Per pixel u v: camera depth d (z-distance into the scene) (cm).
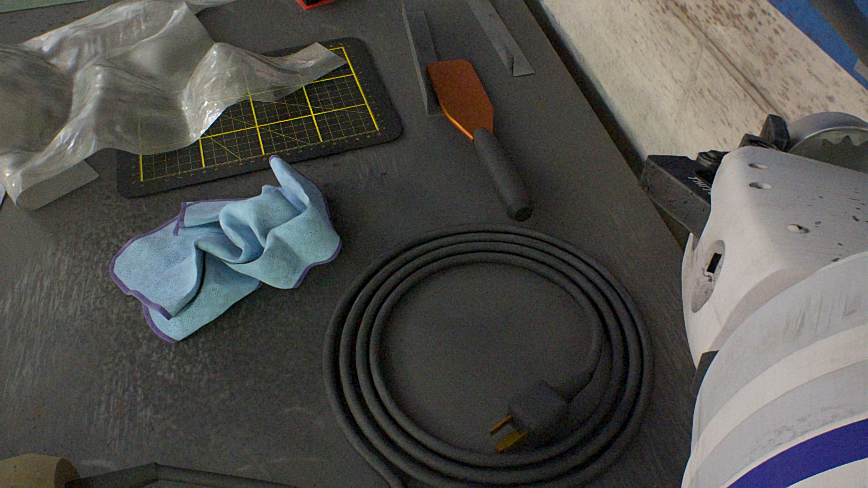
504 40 69.8
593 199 54.3
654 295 47.7
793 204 18.1
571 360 44.3
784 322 12.4
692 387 15.6
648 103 58.0
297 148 58.8
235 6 75.9
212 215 49.6
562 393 40.5
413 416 41.9
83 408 42.8
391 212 53.8
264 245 47.4
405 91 64.5
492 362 44.4
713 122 49.0
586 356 44.5
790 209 17.8
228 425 41.8
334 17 73.9
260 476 39.6
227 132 60.5
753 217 17.6
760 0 41.6
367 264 50.2
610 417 41.6
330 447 40.7
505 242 50.9
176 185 56.0
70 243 52.3
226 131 60.6
